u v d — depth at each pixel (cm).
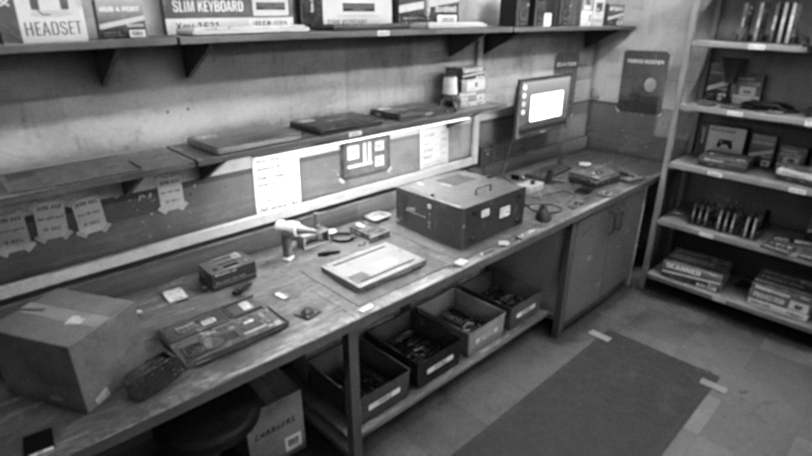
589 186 295.5
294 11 196.4
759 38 261.1
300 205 221.2
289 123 209.0
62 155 157.1
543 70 320.7
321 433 221.7
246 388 170.3
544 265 282.2
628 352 274.1
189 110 180.1
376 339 238.1
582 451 211.6
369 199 247.7
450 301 280.8
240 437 154.4
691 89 319.7
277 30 171.2
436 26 219.8
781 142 292.1
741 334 289.1
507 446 214.3
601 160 348.4
